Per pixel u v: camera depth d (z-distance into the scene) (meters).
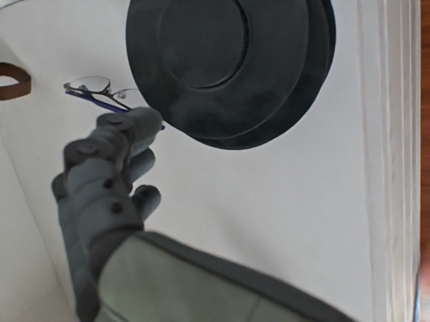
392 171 0.476
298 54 0.232
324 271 0.361
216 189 0.392
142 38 0.284
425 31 1.023
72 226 0.107
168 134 0.397
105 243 0.077
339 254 0.344
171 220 0.451
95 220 0.083
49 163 0.543
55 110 0.485
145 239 0.075
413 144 0.854
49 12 0.419
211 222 0.416
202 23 0.248
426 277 1.304
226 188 0.385
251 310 0.063
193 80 0.260
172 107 0.285
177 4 0.253
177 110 0.283
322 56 0.243
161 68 0.281
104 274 0.072
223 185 0.385
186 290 0.067
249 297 0.065
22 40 0.463
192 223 0.433
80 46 0.414
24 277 0.627
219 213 0.404
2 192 0.593
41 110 0.501
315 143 0.313
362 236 0.325
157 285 0.068
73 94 0.415
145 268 0.070
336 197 0.323
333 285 0.362
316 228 0.346
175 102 0.282
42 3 0.419
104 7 0.374
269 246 0.385
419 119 1.046
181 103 0.280
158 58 0.280
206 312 0.064
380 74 0.365
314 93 0.252
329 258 0.352
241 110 0.258
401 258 0.627
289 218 0.358
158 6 0.271
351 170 0.306
